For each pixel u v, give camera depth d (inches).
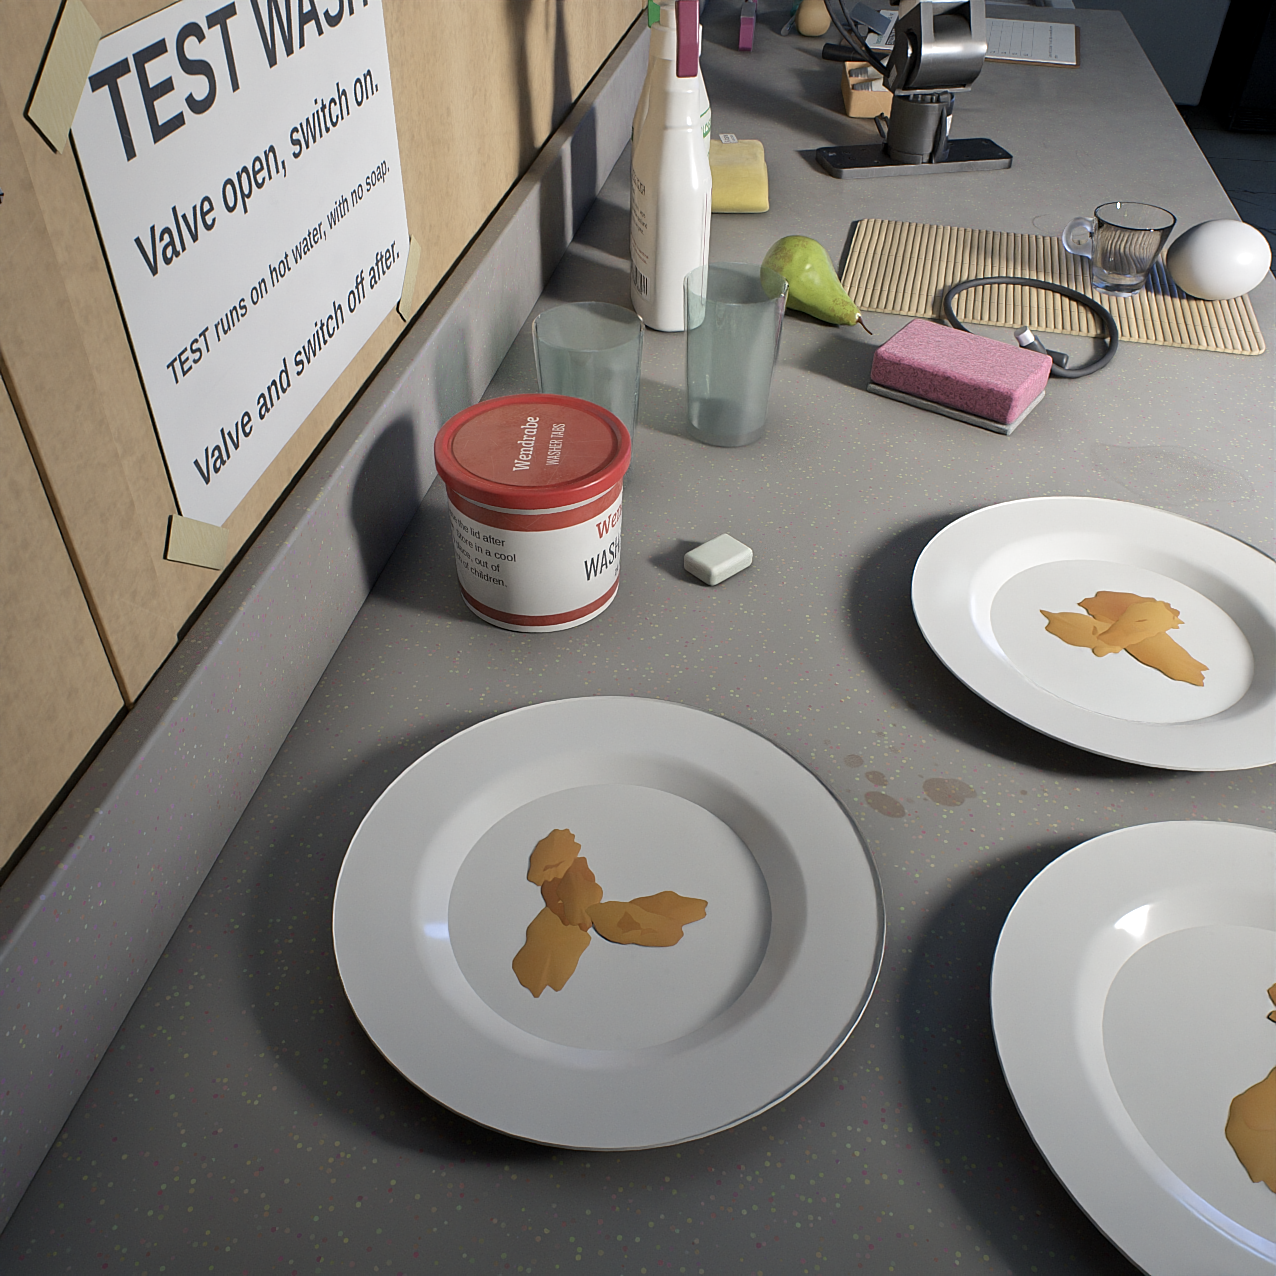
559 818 21.13
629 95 49.29
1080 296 38.07
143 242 17.40
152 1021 18.16
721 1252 15.63
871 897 19.20
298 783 21.97
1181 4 156.31
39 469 15.75
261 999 18.47
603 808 21.32
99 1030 17.42
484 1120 16.23
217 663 19.62
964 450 31.35
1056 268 40.30
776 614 25.95
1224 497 29.73
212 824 20.17
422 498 29.11
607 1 46.95
